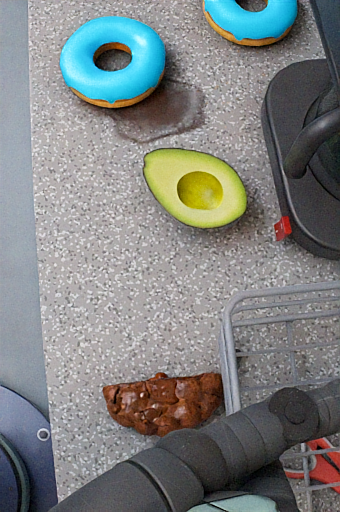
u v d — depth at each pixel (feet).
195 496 0.569
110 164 2.145
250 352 1.939
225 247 2.092
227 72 2.239
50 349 1.999
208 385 1.920
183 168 2.034
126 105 2.150
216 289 2.059
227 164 2.034
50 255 2.068
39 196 2.112
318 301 1.810
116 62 2.235
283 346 2.024
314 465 1.905
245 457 0.623
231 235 2.102
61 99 2.195
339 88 1.455
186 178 2.047
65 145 2.156
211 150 2.168
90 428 1.947
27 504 4.451
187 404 1.877
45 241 2.078
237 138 2.181
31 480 4.580
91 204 2.111
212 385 1.923
